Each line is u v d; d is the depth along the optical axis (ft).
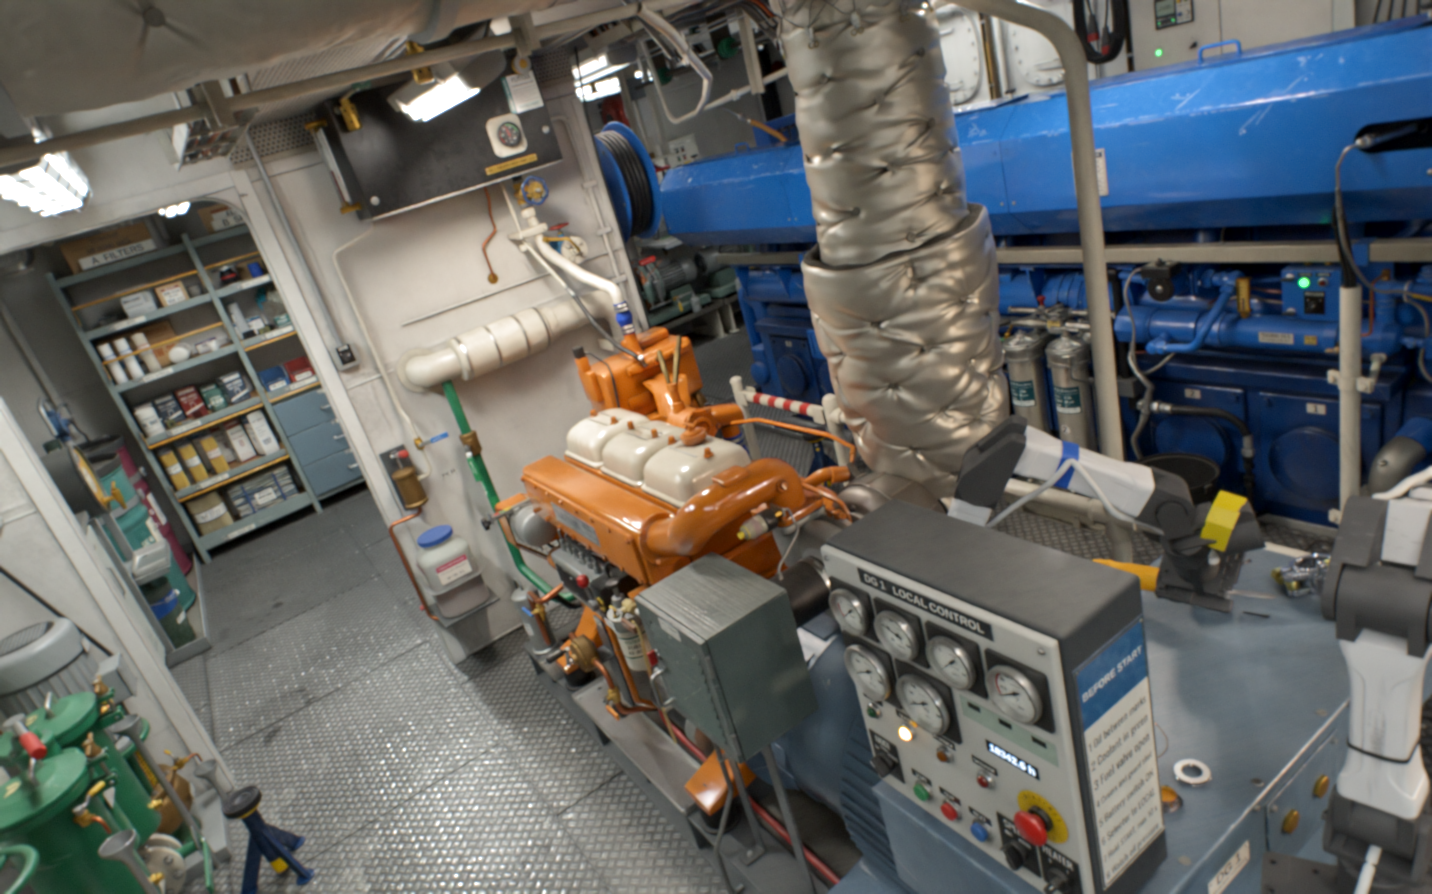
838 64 5.361
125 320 16.836
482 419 11.357
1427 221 7.913
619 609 7.315
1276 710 3.897
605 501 7.510
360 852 8.863
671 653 5.777
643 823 8.154
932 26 5.433
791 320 16.013
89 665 8.806
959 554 3.242
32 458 8.917
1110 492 3.972
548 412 11.830
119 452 16.986
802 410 10.587
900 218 5.618
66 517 9.158
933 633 3.142
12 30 2.428
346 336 10.300
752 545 7.306
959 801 3.521
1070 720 2.803
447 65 7.100
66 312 16.329
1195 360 9.656
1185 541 3.963
